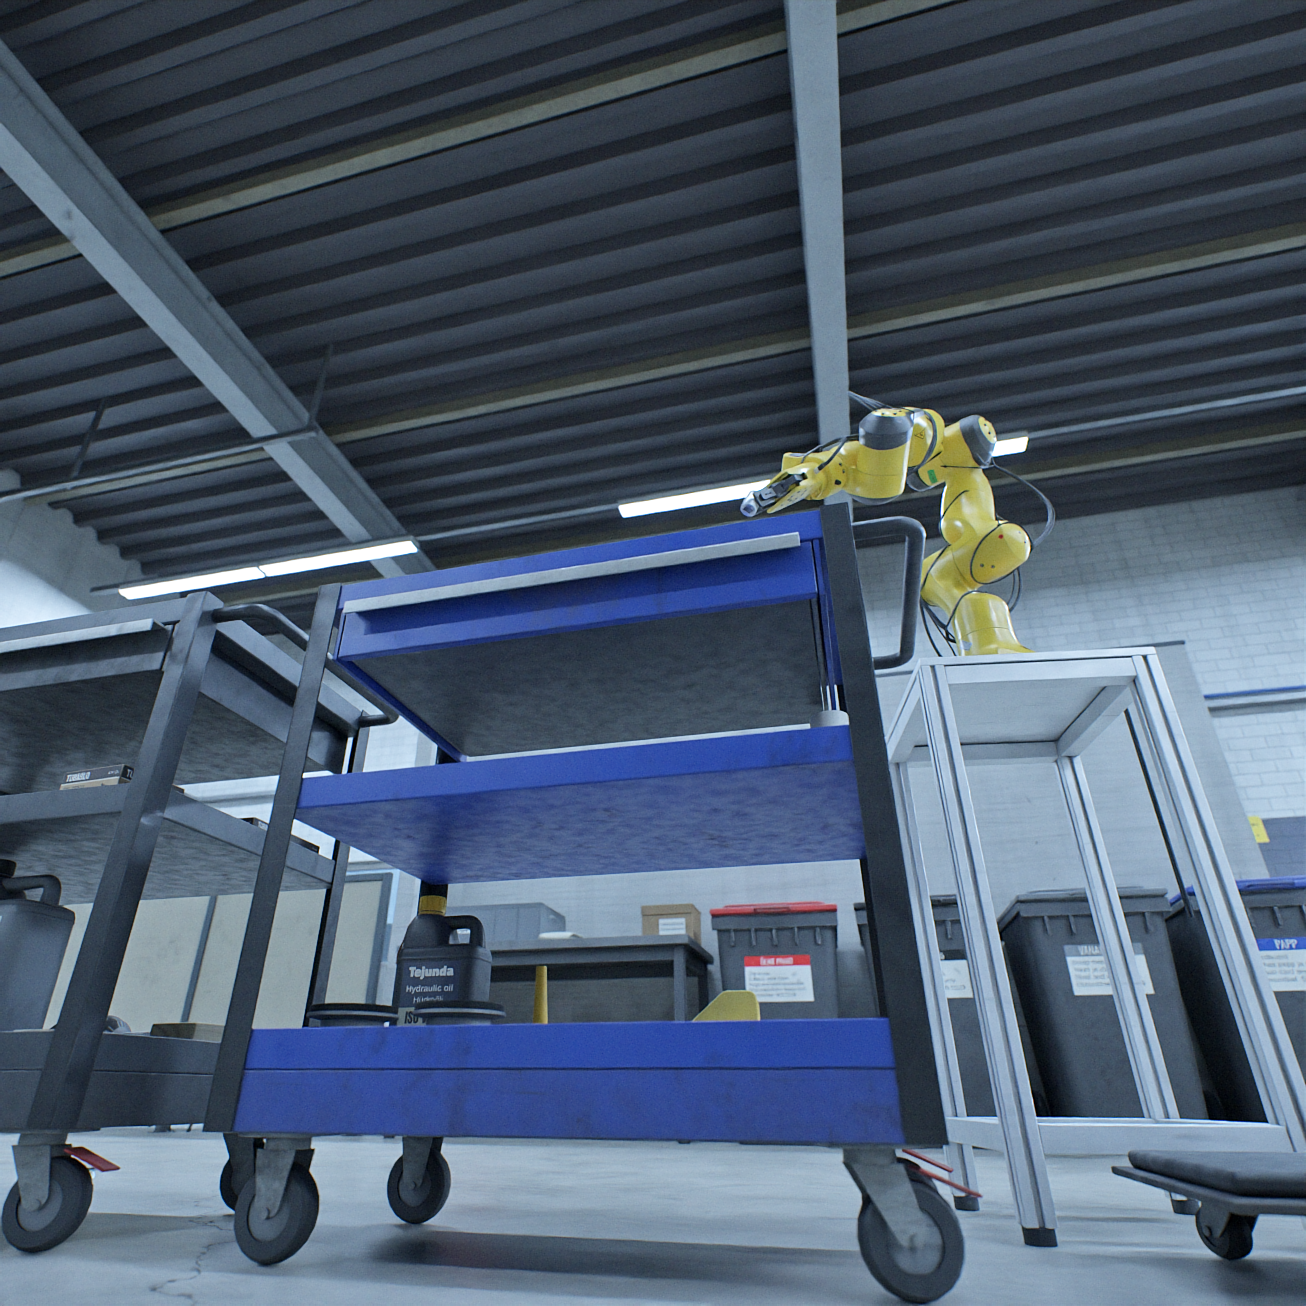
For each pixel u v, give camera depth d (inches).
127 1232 43.53
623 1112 32.47
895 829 34.63
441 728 57.18
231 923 170.19
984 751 67.99
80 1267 34.74
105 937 41.59
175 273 204.76
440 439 269.03
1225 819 151.47
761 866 169.69
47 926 50.06
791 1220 49.03
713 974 162.40
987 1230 45.74
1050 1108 131.17
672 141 181.42
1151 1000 119.30
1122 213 195.76
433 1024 38.98
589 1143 126.85
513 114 172.11
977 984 47.29
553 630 44.60
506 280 212.47
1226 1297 30.60
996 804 163.21
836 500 257.27
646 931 155.24
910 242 206.36
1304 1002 114.55
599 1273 34.13
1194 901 122.75
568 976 164.77
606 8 162.19
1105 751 162.44
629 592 44.15
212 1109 36.79
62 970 175.75
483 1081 34.41
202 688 52.45
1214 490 286.01
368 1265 35.47
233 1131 36.22
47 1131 39.01
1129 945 59.81
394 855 51.65
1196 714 161.19
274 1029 37.90
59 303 220.76
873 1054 31.14
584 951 143.74
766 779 38.96
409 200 196.58
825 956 133.32
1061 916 126.57
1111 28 161.90
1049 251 208.41
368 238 205.96
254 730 58.62
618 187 194.15
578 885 178.11
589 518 299.95
